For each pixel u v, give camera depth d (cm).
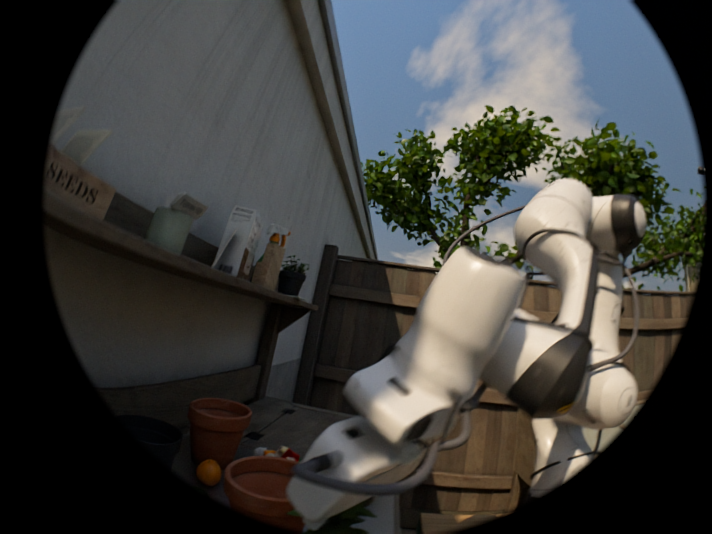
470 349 24.5
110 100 45.5
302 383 171.1
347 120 197.3
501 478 146.5
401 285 200.3
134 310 55.8
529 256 45.1
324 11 126.4
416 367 25.2
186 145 67.3
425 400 22.9
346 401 173.6
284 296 86.7
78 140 31.9
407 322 190.9
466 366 24.6
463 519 51.0
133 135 52.0
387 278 203.1
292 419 92.7
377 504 49.1
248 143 95.2
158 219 46.8
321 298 191.1
